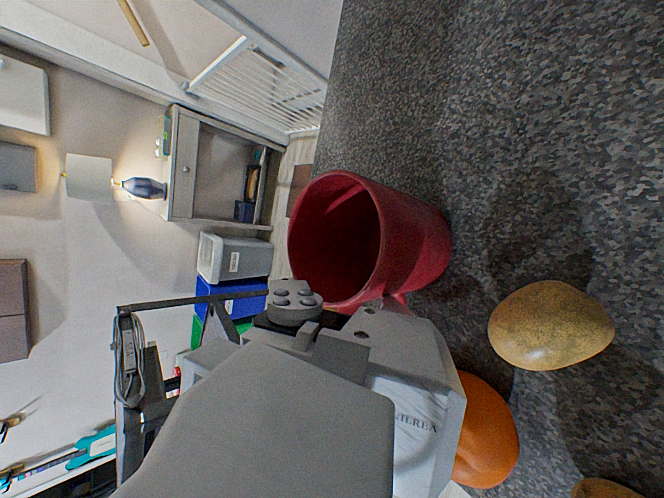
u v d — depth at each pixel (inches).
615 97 4.72
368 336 2.80
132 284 67.91
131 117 57.75
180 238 72.77
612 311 4.73
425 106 7.51
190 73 54.02
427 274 6.25
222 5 22.49
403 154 8.05
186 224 72.75
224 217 79.89
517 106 5.83
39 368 59.85
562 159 5.26
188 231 73.70
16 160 46.64
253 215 75.89
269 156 83.28
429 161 7.41
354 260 8.36
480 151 6.40
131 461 29.14
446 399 2.05
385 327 3.07
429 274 6.36
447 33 7.03
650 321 4.40
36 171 49.34
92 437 69.66
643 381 4.46
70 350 62.92
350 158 9.78
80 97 51.50
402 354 2.47
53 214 53.84
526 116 5.71
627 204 4.60
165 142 55.71
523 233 5.74
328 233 7.53
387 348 2.56
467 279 6.62
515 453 4.87
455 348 6.84
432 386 2.09
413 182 7.79
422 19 7.59
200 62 54.65
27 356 54.53
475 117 6.49
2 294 49.33
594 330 3.84
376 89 8.86
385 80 8.58
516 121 5.85
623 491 4.17
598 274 4.87
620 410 4.65
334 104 10.47
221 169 74.86
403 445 2.24
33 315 56.40
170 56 50.94
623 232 4.64
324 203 6.71
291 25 23.71
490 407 5.11
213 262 66.58
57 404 64.42
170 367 82.52
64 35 40.65
